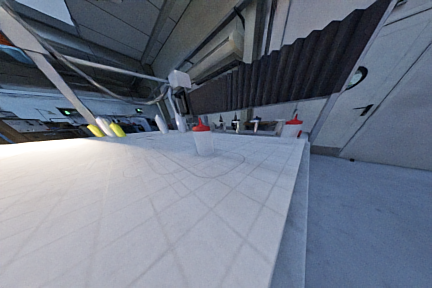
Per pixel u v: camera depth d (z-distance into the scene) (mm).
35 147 592
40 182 191
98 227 100
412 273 421
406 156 1201
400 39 924
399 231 572
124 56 3946
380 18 429
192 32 2466
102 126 861
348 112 1330
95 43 3366
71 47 3101
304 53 597
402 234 557
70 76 5865
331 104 610
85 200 138
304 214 121
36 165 286
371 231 579
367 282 404
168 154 327
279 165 212
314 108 1528
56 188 169
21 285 65
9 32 1057
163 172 207
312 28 1202
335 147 1585
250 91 900
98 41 3294
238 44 1600
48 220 110
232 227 93
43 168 261
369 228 595
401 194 829
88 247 83
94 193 152
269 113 1993
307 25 1215
